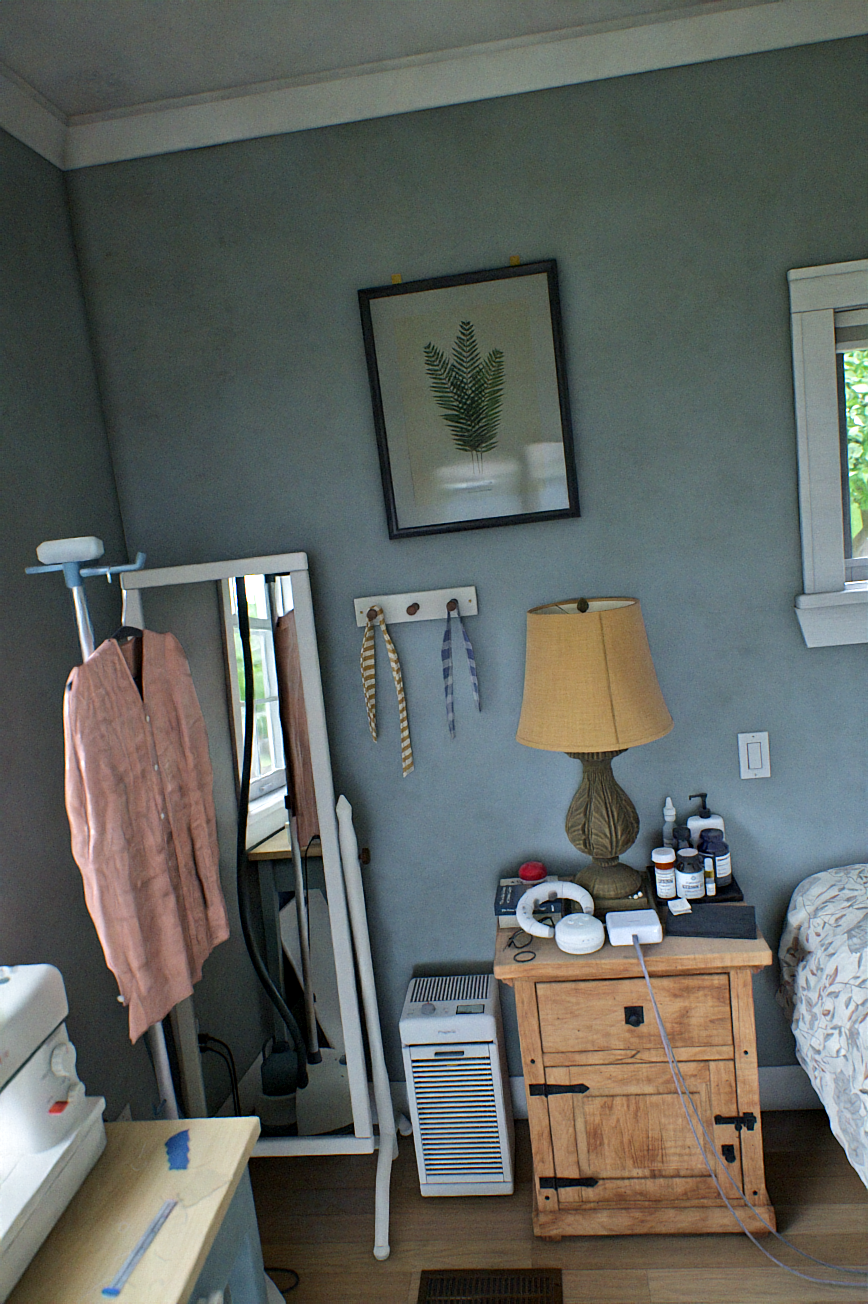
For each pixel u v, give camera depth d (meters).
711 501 2.108
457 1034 2.080
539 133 2.012
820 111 1.947
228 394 2.181
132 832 1.449
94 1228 1.187
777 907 2.257
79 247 2.158
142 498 2.247
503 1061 2.192
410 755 2.229
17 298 1.881
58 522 1.958
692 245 2.019
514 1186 2.178
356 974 2.407
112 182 2.125
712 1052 1.891
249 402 2.179
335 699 2.284
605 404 2.096
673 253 2.026
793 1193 2.059
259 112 2.040
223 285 2.139
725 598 2.142
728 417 2.073
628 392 2.086
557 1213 1.985
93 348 2.196
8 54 1.767
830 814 2.204
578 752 1.978
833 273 1.980
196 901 1.676
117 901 1.386
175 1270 1.103
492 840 2.305
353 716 2.287
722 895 2.057
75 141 2.088
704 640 2.164
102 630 2.106
